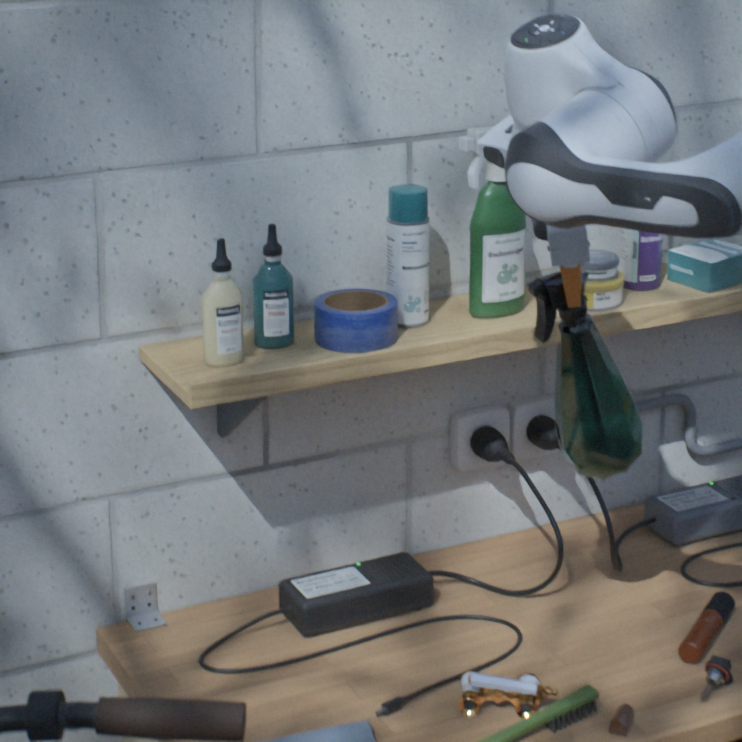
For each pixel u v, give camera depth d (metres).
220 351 2.125
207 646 2.221
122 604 2.279
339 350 2.186
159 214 2.172
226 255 2.113
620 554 2.473
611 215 1.661
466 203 2.372
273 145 2.220
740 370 2.667
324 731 2.012
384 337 2.195
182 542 2.298
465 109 2.336
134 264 2.173
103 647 2.240
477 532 2.513
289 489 2.353
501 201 2.274
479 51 2.324
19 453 2.163
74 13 2.062
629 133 1.714
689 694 2.131
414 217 2.236
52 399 2.166
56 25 2.055
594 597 2.355
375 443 2.398
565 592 2.367
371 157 2.289
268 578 2.371
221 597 2.345
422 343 2.185
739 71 2.530
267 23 2.176
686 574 2.407
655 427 2.618
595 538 2.518
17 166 2.075
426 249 2.259
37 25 2.045
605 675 2.169
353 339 2.179
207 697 2.110
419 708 2.094
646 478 2.633
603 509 2.356
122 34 2.095
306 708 2.090
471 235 2.284
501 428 2.462
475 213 2.276
